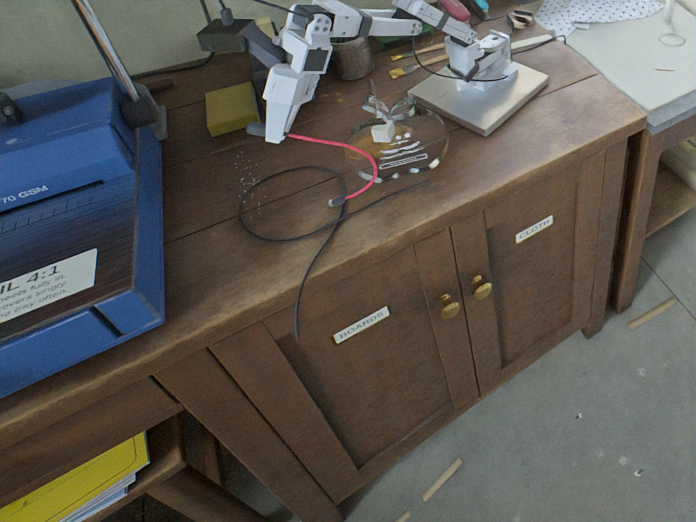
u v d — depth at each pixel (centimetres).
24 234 51.5
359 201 67.9
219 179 69.6
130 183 57.7
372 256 62.9
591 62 106.4
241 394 64.2
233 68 90.9
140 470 68.1
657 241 155.8
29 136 54.9
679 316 136.1
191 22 89.5
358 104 84.7
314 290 59.8
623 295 130.2
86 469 65.9
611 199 99.2
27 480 51.8
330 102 84.6
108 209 54.6
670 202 142.3
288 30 57.4
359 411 83.6
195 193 67.3
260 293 56.4
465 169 73.9
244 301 55.6
